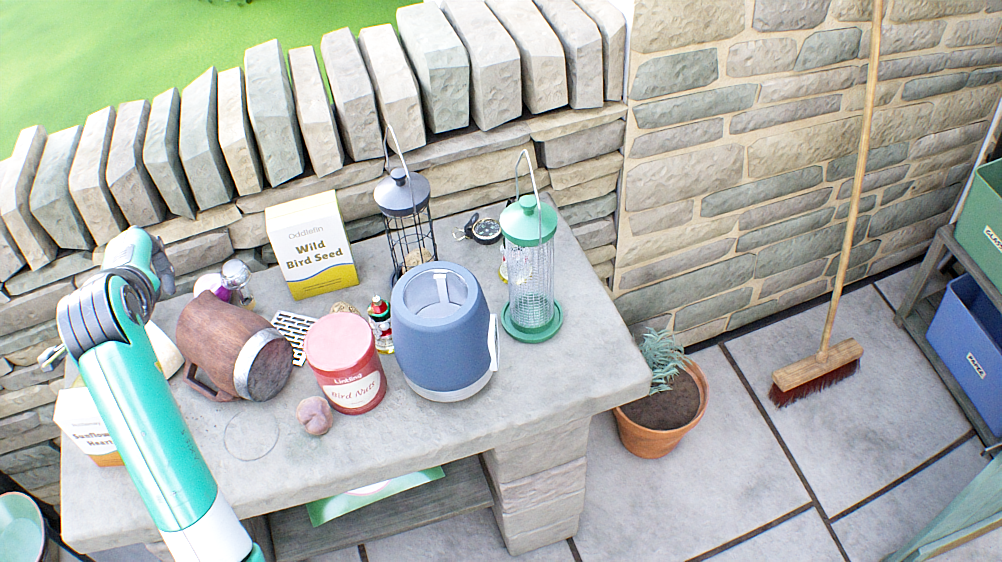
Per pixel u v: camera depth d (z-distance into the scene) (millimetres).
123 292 548
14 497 1078
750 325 2113
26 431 1383
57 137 1135
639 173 1450
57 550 1619
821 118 1524
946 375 1831
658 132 1386
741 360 1995
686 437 1843
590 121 1300
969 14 1419
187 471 556
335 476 981
